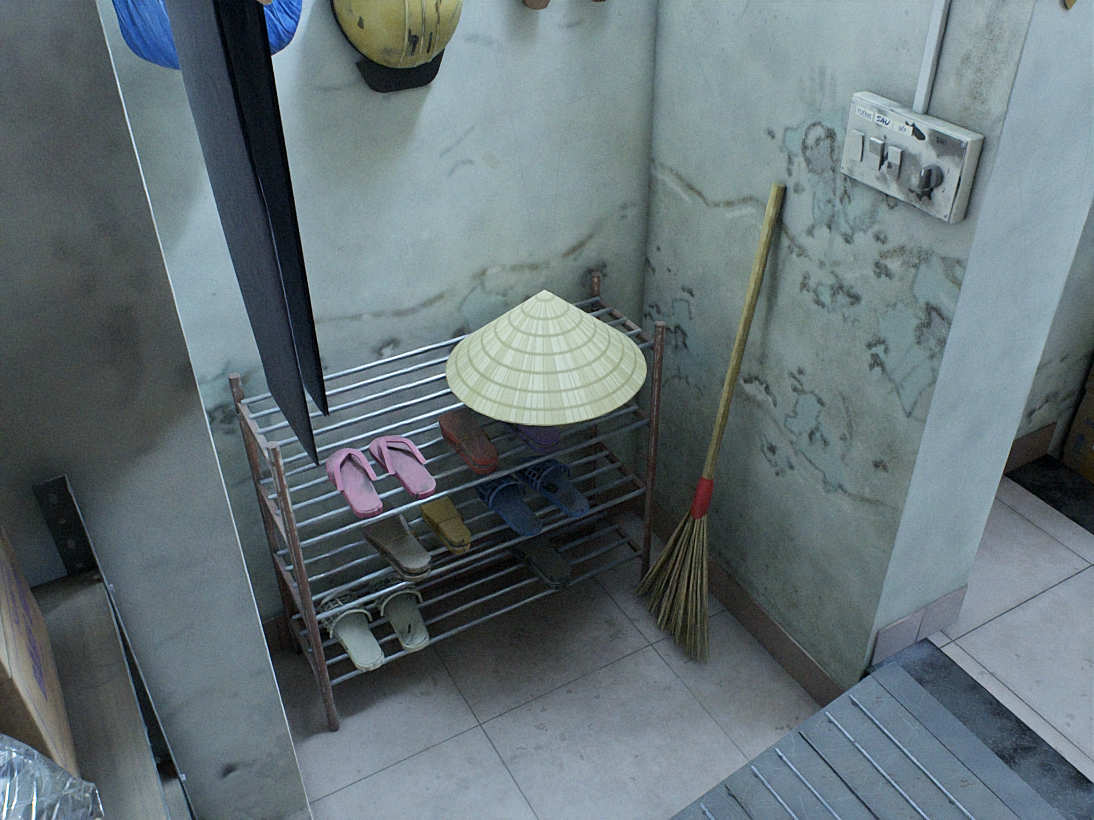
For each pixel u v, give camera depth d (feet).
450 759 6.882
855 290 5.640
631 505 8.941
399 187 6.209
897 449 5.725
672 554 7.536
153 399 4.136
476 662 7.575
